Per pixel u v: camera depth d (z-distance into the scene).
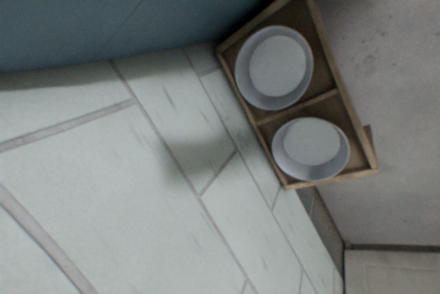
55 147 0.306
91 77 0.372
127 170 0.371
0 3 0.199
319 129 0.675
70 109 0.334
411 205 0.966
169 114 0.480
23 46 0.259
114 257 0.323
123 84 0.416
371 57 0.800
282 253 0.680
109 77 0.396
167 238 0.394
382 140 0.898
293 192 0.875
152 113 0.445
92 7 0.253
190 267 0.415
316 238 0.915
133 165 0.382
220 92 0.665
